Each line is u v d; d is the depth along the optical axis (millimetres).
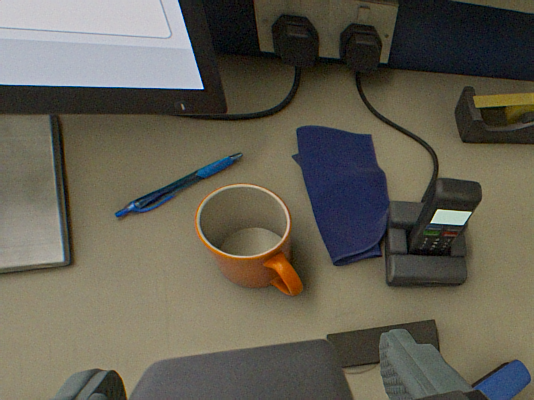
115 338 428
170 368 75
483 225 626
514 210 655
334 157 556
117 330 430
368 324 523
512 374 521
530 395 573
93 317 426
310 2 481
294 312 496
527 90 742
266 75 572
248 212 469
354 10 503
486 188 648
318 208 530
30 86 348
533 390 576
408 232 540
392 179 594
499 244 626
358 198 555
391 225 519
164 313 449
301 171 550
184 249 474
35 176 433
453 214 448
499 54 678
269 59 581
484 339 573
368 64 547
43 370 401
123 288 443
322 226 527
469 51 658
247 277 450
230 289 479
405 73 657
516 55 689
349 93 611
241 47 560
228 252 483
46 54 331
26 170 432
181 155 503
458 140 656
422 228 477
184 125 514
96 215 453
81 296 428
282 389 70
